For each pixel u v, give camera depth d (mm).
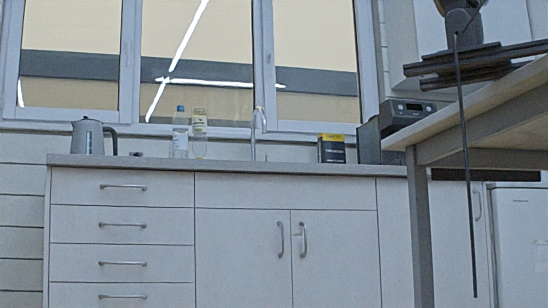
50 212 2427
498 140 1536
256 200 2661
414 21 3388
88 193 2482
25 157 3005
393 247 2782
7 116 3083
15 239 2910
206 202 2602
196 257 2542
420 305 1468
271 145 3357
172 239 2532
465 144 1000
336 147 3292
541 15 3519
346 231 2738
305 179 2739
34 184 2990
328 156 3264
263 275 2599
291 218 2684
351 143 3472
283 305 2594
